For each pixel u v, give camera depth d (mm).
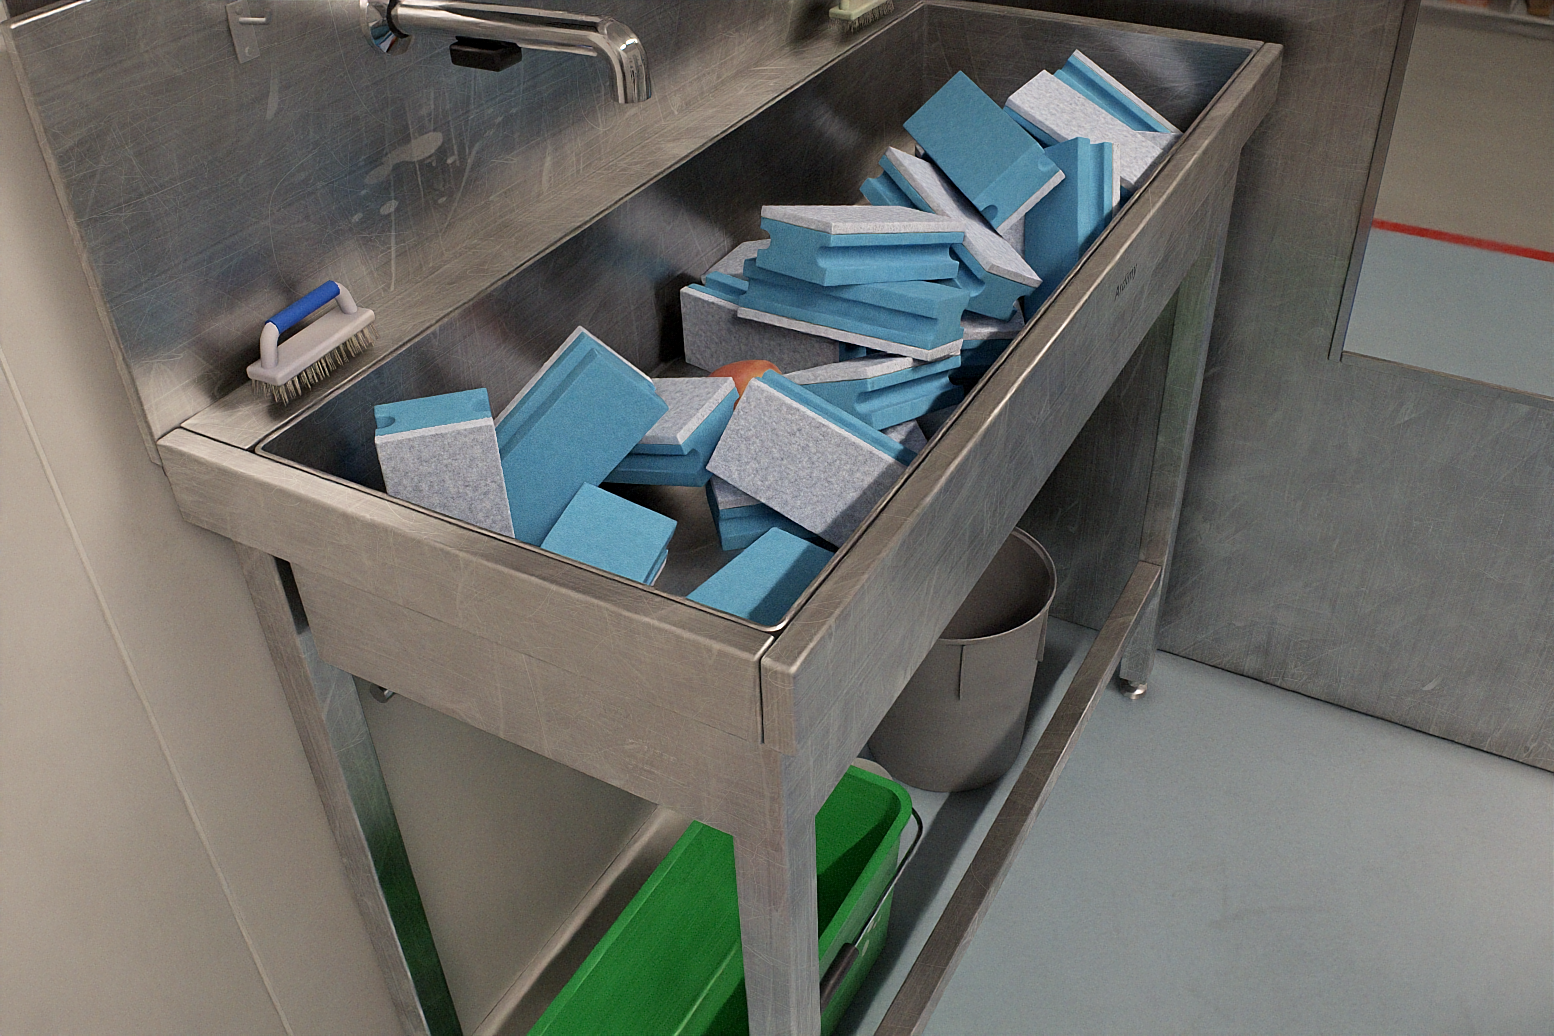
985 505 918
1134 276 1027
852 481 904
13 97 718
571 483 949
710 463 928
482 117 999
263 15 804
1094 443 1758
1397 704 1743
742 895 810
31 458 787
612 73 815
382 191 931
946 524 785
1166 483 1608
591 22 808
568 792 1454
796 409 901
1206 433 1670
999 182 1115
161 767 940
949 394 1070
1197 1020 1432
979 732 1630
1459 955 1481
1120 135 1215
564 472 941
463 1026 1392
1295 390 1581
